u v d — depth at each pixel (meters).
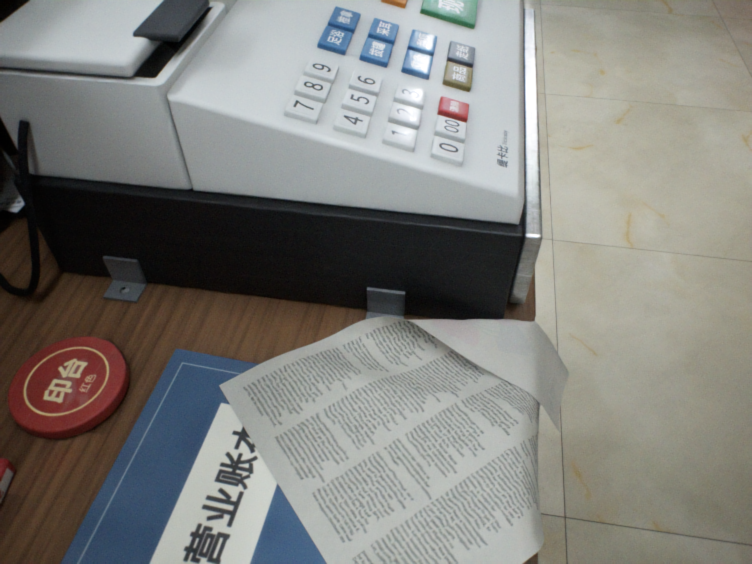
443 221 0.419
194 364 0.440
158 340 0.475
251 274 0.484
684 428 1.310
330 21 0.478
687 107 2.182
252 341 0.474
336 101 0.417
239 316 0.492
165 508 0.369
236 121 0.388
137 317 0.491
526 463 0.391
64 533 0.374
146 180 0.439
